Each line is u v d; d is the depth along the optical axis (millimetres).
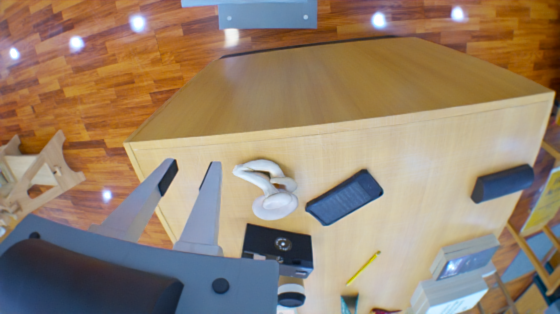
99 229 115
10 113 1488
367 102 439
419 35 1042
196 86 731
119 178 1579
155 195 156
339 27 1075
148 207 146
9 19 1179
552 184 1021
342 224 482
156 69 1235
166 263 84
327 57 805
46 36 1209
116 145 1463
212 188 156
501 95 358
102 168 1563
